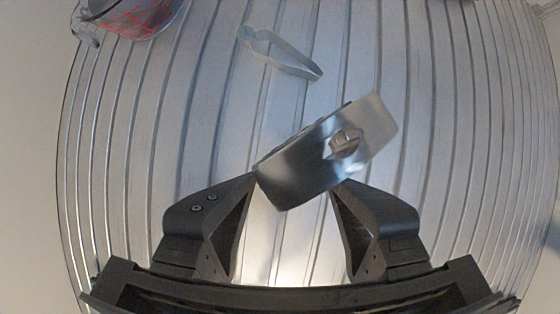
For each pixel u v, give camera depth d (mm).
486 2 248
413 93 250
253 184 140
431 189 253
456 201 253
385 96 250
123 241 251
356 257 97
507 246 257
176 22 246
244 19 259
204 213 73
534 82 252
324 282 254
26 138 168
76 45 237
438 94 251
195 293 52
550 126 256
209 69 248
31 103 168
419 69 250
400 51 249
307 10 248
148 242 255
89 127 248
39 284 162
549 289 191
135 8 161
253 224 252
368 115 58
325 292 54
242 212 117
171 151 250
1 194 116
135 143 249
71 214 250
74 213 250
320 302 52
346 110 56
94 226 250
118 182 250
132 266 56
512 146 253
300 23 248
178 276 56
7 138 127
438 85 250
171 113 249
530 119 253
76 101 246
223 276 86
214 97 249
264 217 252
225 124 250
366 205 80
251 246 252
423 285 52
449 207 253
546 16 223
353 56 249
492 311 222
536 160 254
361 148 55
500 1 248
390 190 252
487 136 252
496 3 248
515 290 260
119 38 252
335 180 56
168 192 250
